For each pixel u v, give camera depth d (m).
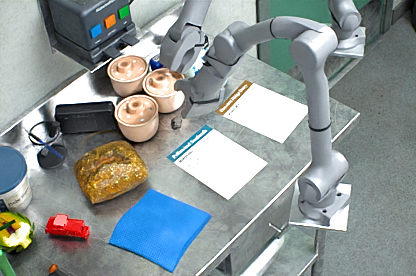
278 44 2.643
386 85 3.148
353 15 1.855
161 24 1.984
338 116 1.788
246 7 2.346
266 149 1.726
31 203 1.653
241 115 1.811
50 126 1.824
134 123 1.709
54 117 1.759
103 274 1.504
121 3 1.633
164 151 1.743
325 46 1.247
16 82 1.695
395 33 3.402
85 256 1.539
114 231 1.577
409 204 2.677
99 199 1.614
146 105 1.752
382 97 3.095
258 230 1.652
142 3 1.924
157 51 2.014
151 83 1.810
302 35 1.251
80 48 1.654
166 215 1.597
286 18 1.288
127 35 1.688
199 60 1.822
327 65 3.081
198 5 1.726
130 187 1.636
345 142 2.924
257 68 1.935
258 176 1.668
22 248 1.538
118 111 1.742
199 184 1.663
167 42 1.777
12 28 1.600
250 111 1.819
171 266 1.503
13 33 1.610
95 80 1.878
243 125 1.787
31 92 1.753
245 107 1.830
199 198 1.634
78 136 1.798
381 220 2.635
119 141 1.687
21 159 1.602
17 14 1.592
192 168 1.697
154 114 1.728
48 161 1.740
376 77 3.188
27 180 1.626
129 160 1.638
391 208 2.671
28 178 1.709
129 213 1.609
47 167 1.720
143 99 1.767
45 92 1.794
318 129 1.384
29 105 1.770
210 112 1.685
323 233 2.183
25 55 1.675
